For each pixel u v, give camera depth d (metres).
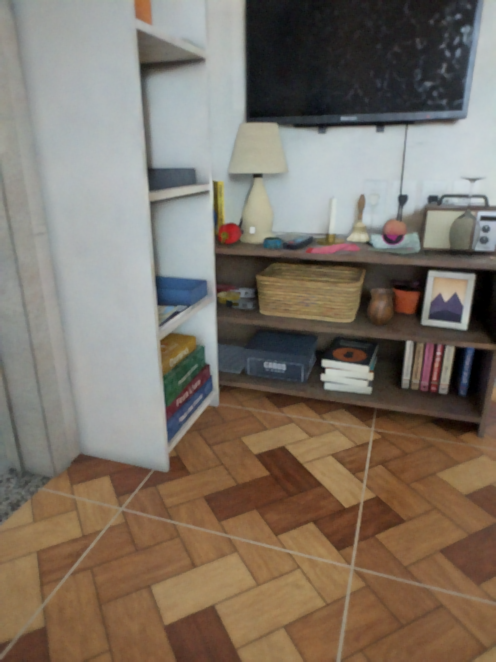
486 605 0.954
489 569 1.036
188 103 1.373
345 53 1.528
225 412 1.671
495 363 1.416
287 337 1.849
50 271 1.243
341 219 1.802
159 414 1.294
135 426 1.337
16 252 1.116
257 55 1.614
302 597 0.975
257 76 1.637
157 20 1.323
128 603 0.966
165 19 1.316
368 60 1.514
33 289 1.175
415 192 1.681
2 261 1.129
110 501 1.249
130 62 0.994
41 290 1.202
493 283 1.531
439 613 0.939
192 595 0.982
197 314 1.603
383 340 1.900
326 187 1.780
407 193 1.689
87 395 1.357
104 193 1.118
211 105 1.815
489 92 1.520
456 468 1.365
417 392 1.649
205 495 1.268
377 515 1.192
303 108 1.625
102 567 1.051
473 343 1.417
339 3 1.486
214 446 1.478
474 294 1.731
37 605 0.964
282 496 1.261
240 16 1.678
